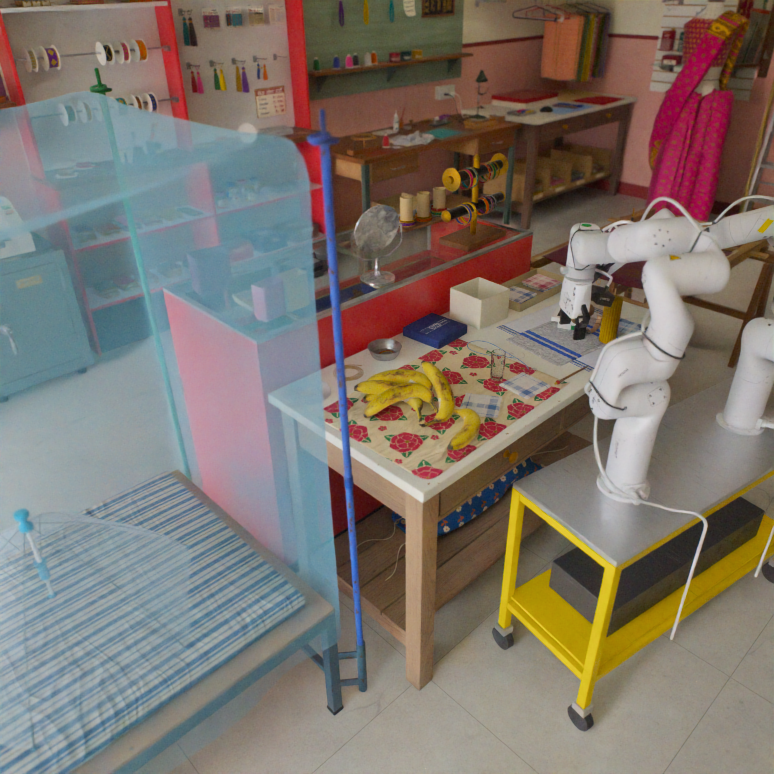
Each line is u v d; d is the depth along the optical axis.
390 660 1.980
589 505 1.625
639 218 3.561
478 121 4.615
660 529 1.552
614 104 5.361
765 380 1.783
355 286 2.595
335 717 1.831
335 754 1.745
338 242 2.474
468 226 2.450
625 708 1.842
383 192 4.949
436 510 1.589
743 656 1.975
